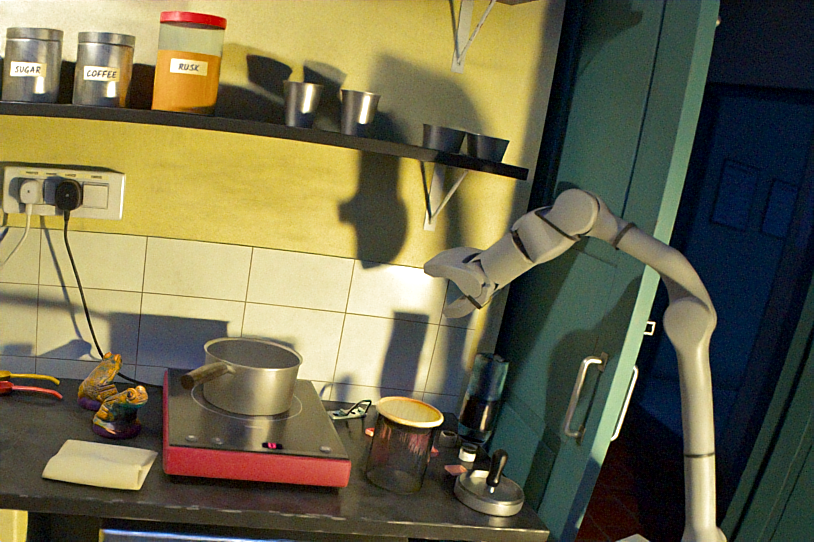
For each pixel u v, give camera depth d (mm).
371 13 1249
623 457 3875
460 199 1418
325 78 1305
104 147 1349
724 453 3746
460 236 1453
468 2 1236
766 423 1922
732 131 4597
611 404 1216
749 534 1939
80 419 1372
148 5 1231
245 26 1256
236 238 1442
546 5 1238
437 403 1610
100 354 1483
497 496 1245
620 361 1180
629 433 4236
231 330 1517
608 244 1230
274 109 1330
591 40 1243
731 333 5345
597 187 1253
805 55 2954
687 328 926
